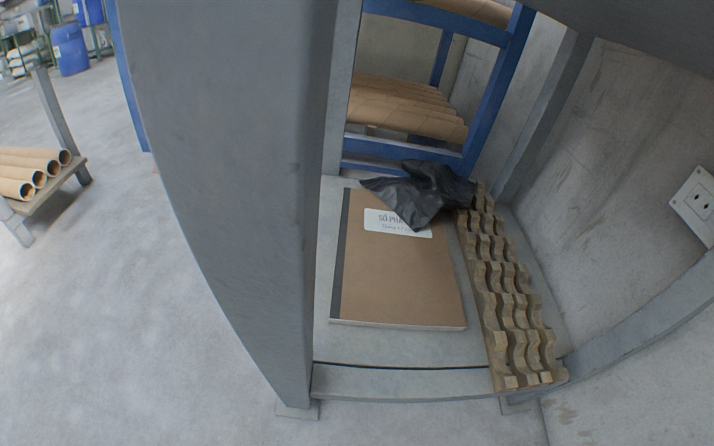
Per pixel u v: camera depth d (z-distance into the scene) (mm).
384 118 674
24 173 434
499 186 622
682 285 170
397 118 675
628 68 305
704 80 169
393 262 428
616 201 352
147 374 377
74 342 362
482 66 910
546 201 550
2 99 1366
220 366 429
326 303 371
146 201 700
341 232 459
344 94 473
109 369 356
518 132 681
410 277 410
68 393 290
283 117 51
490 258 467
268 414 385
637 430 208
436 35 1047
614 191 357
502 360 320
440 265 437
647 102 277
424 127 684
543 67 557
